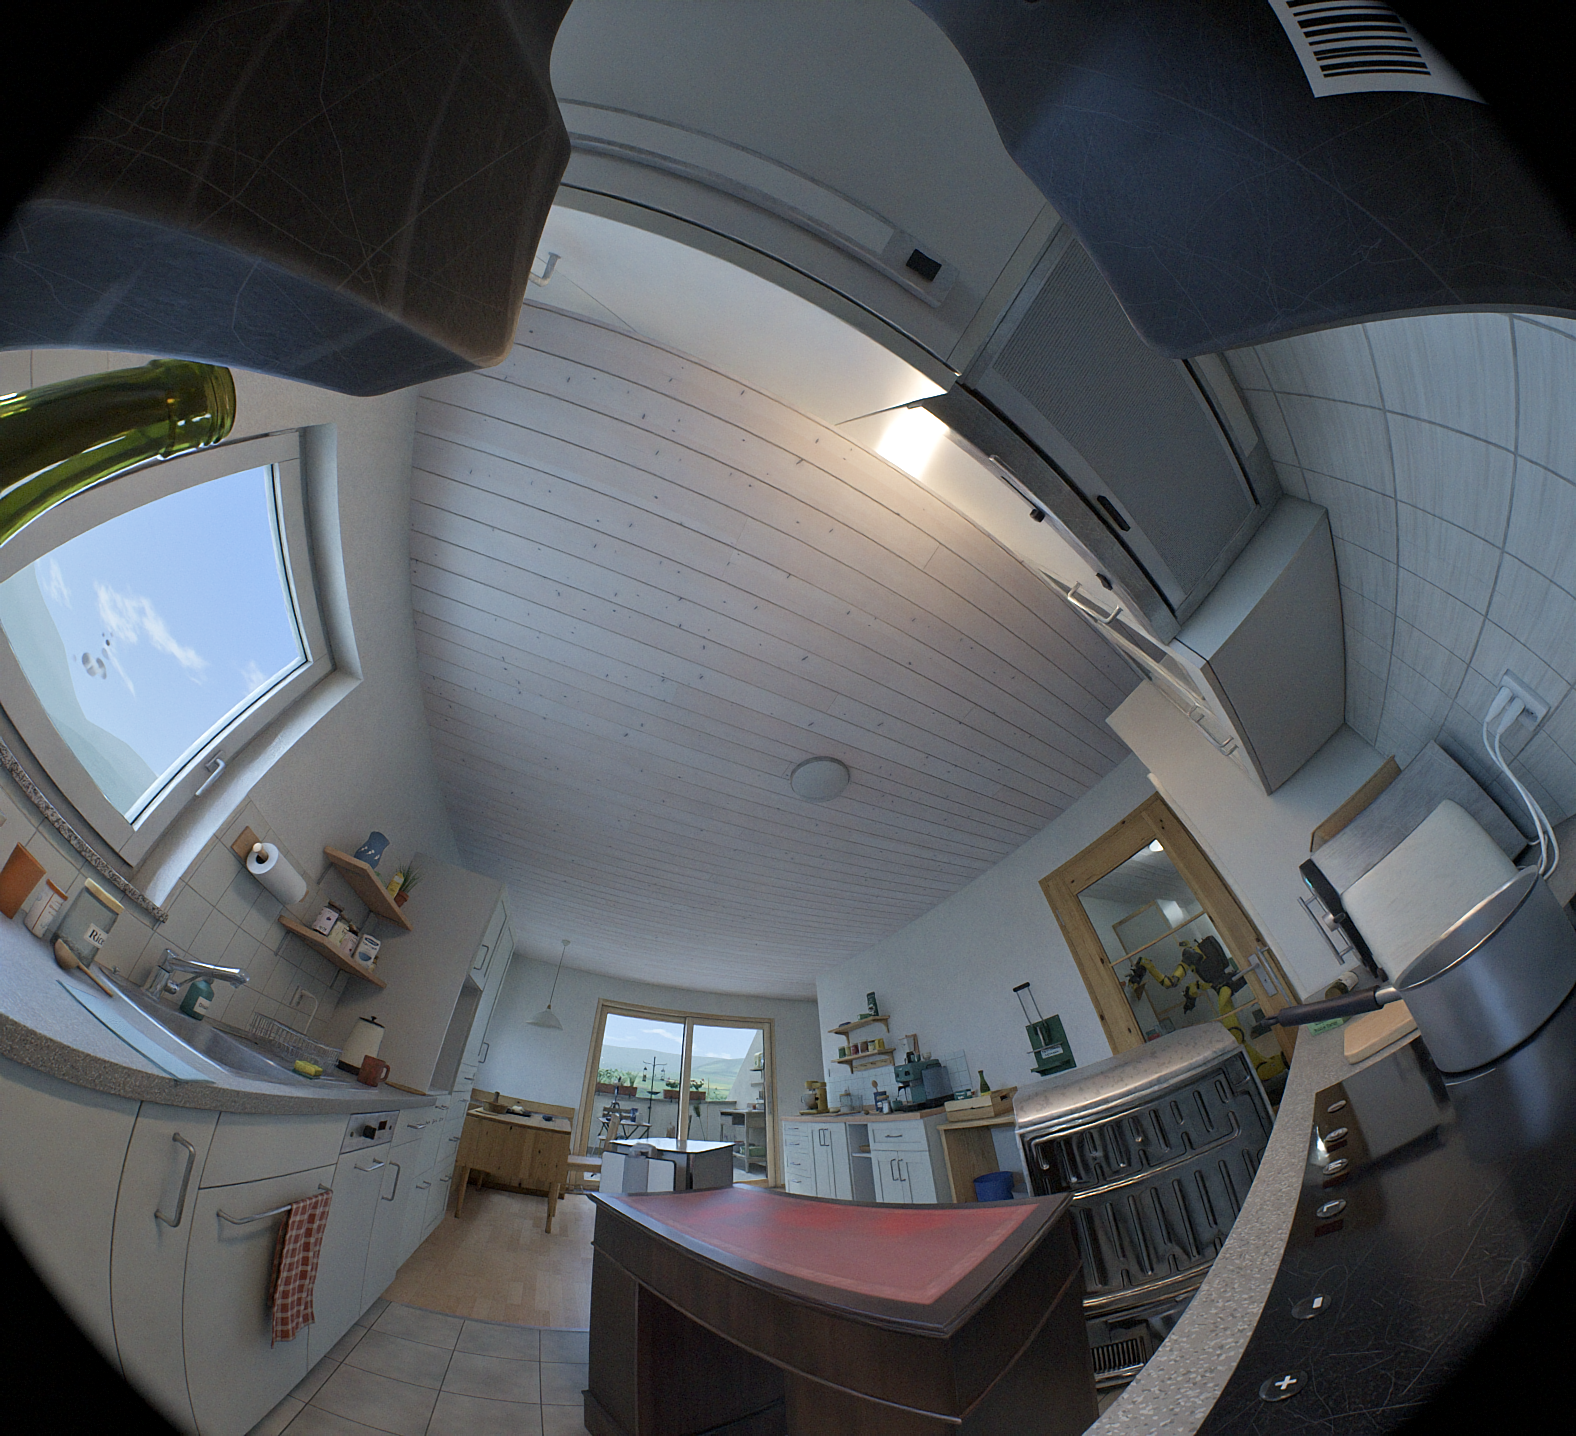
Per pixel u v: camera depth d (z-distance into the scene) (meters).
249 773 0.606
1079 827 2.158
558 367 0.797
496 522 1.053
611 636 1.366
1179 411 0.297
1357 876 0.330
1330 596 0.357
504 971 2.190
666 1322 0.383
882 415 0.459
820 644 1.444
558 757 1.737
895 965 3.185
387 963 1.243
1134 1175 0.526
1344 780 0.568
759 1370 0.340
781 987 4.444
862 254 0.185
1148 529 0.399
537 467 0.968
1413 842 0.200
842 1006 3.577
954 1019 2.408
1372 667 0.368
